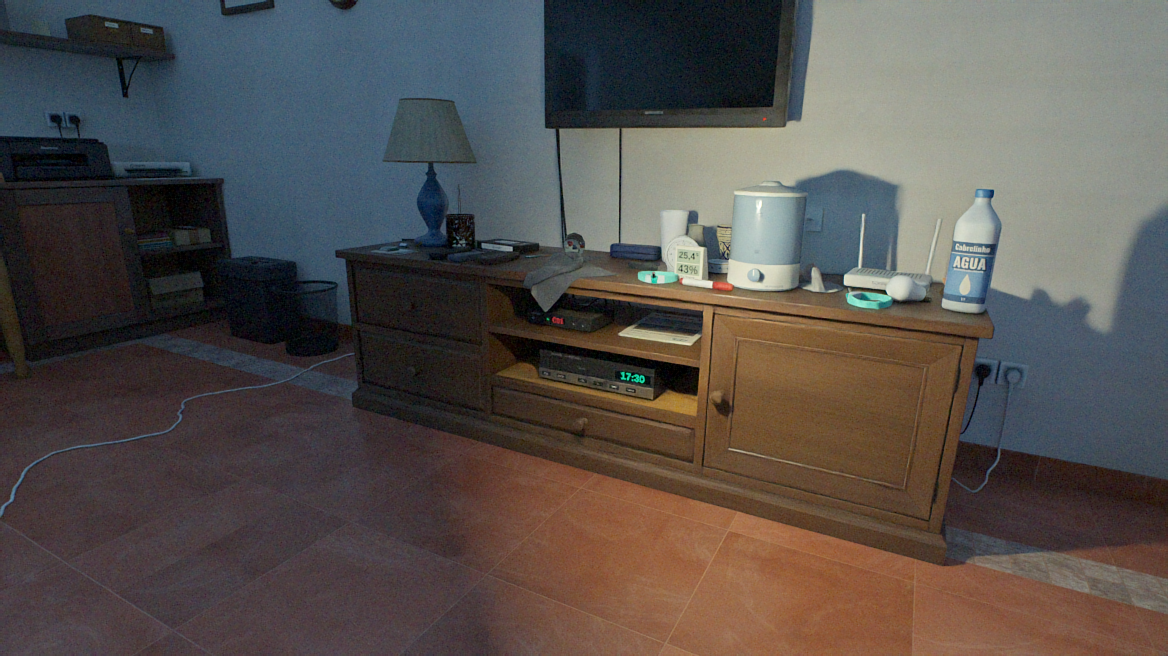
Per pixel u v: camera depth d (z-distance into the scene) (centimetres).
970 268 123.5
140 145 308.0
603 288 152.3
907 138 163.1
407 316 188.9
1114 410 156.4
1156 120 139.2
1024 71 148.2
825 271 181.1
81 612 112.3
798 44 169.6
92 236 254.8
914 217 166.9
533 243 198.9
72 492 152.2
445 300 180.1
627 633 110.9
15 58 260.2
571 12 183.4
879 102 164.0
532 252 196.6
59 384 223.0
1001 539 141.0
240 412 202.3
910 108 161.1
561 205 207.7
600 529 142.2
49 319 245.6
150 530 137.7
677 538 139.4
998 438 170.5
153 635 107.5
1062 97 146.0
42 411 199.4
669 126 178.3
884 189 168.6
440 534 139.0
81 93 282.9
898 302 134.8
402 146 189.6
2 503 146.5
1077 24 141.5
